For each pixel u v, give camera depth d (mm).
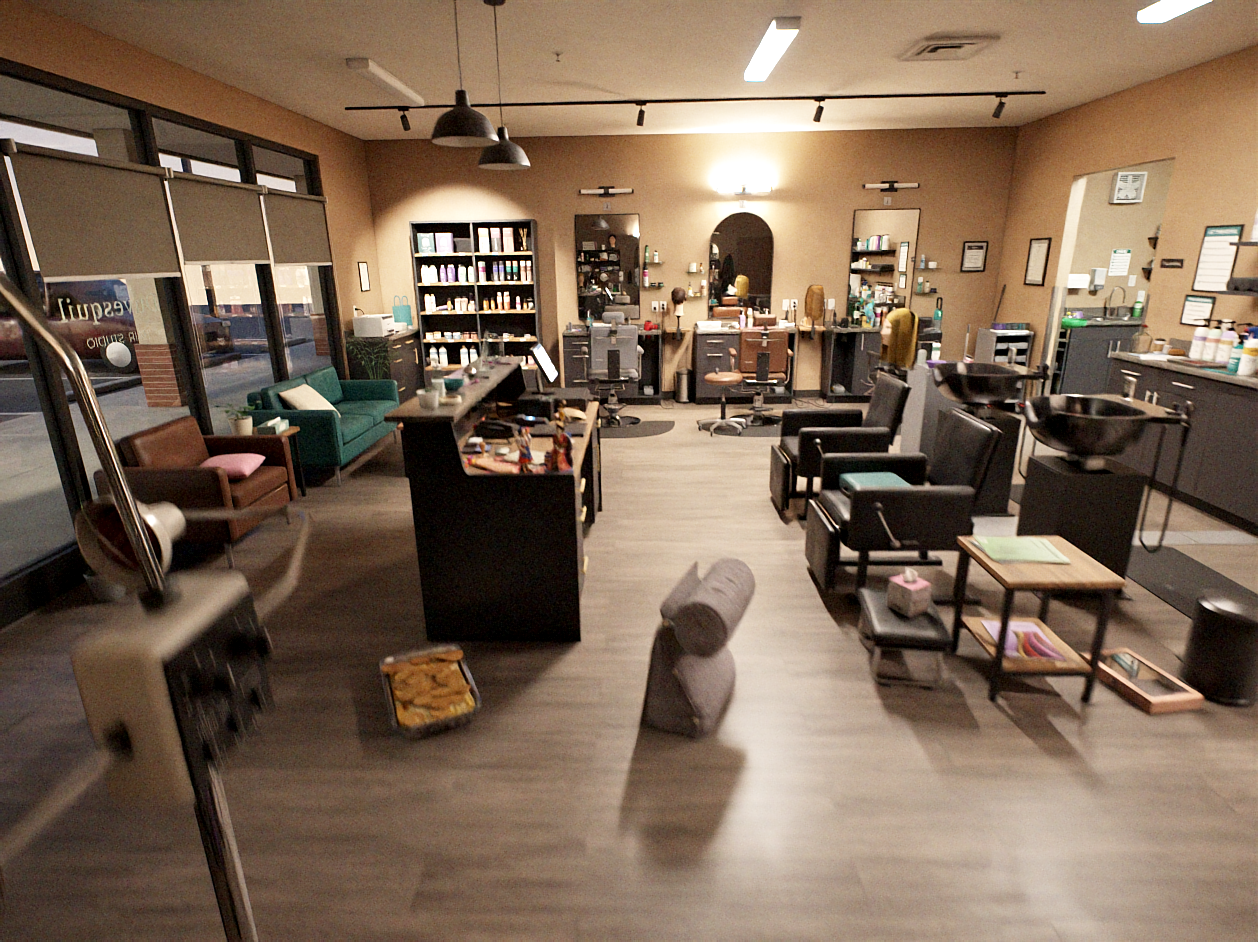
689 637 2377
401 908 1866
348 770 2374
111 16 3679
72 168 3735
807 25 4007
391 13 3702
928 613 2843
